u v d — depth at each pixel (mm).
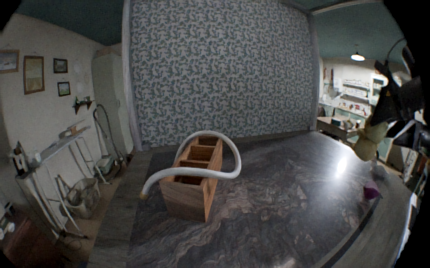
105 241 232
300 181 406
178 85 669
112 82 1932
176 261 214
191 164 368
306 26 592
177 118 732
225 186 440
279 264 177
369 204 189
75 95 1417
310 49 668
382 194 178
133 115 647
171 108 707
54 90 959
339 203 262
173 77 650
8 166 298
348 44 1234
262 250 220
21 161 393
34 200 548
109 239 241
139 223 305
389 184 183
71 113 1355
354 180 317
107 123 2173
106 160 1962
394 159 893
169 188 289
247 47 637
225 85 705
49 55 713
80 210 973
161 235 276
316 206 288
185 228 299
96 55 1822
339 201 268
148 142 742
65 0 343
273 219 293
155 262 207
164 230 291
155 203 379
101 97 1981
